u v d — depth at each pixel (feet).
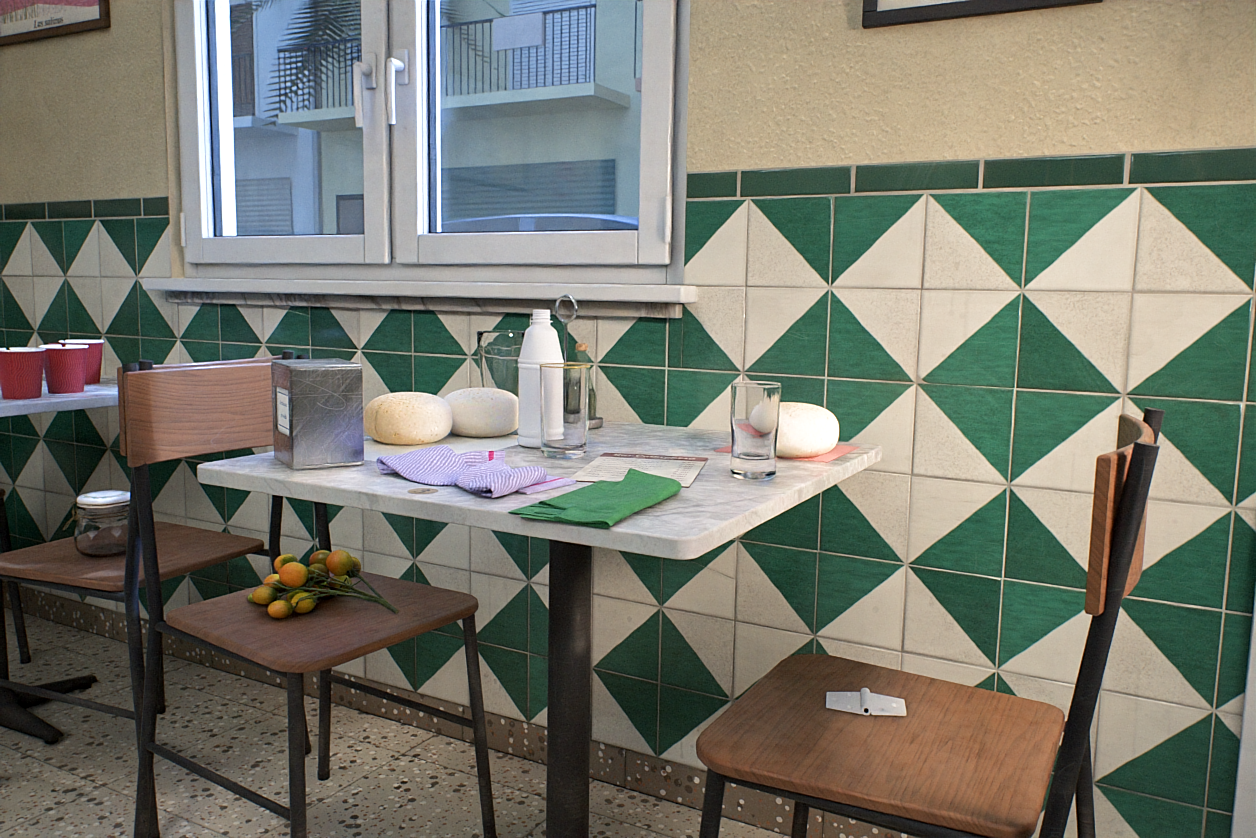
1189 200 4.560
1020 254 4.932
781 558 5.715
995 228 4.976
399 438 4.668
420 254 6.819
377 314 7.008
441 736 7.096
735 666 5.929
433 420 4.702
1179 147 4.559
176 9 7.846
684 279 5.831
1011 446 5.048
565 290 6.003
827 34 5.283
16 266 9.047
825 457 4.586
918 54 5.070
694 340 5.840
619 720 6.370
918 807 3.341
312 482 3.807
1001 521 5.106
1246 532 4.585
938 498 5.249
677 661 6.118
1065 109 4.770
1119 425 4.006
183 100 7.809
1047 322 4.904
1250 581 4.598
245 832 5.806
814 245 5.432
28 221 8.890
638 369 6.041
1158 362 4.688
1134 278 4.703
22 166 8.851
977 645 5.228
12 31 8.667
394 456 4.042
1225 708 4.700
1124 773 4.945
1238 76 4.423
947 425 5.187
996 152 4.939
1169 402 4.682
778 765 3.611
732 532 3.322
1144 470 2.923
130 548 5.549
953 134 5.028
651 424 5.650
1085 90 4.721
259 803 4.734
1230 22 4.416
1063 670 5.034
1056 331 4.888
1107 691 4.947
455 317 6.677
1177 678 4.786
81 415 8.802
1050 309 4.891
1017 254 4.939
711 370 5.810
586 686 4.663
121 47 8.041
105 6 8.018
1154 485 4.749
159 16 7.786
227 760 6.680
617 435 5.195
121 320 8.396
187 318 7.988
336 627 4.987
